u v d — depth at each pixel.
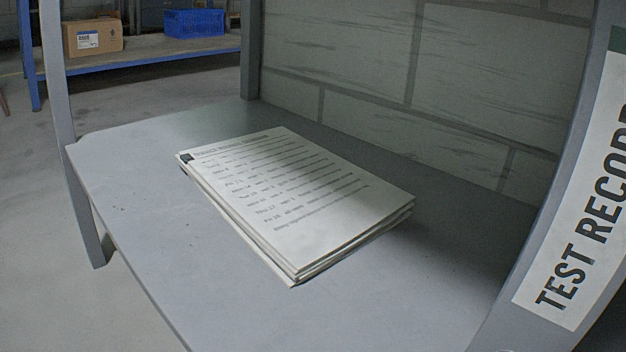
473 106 0.496
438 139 0.553
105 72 2.330
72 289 0.590
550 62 0.395
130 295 0.606
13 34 3.004
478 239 0.370
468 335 0.240
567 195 0.127
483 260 0.333
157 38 2.554
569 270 0.126
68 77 2.173
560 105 0.392
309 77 0.750
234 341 0.247
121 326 0.529
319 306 0.288
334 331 0.260
